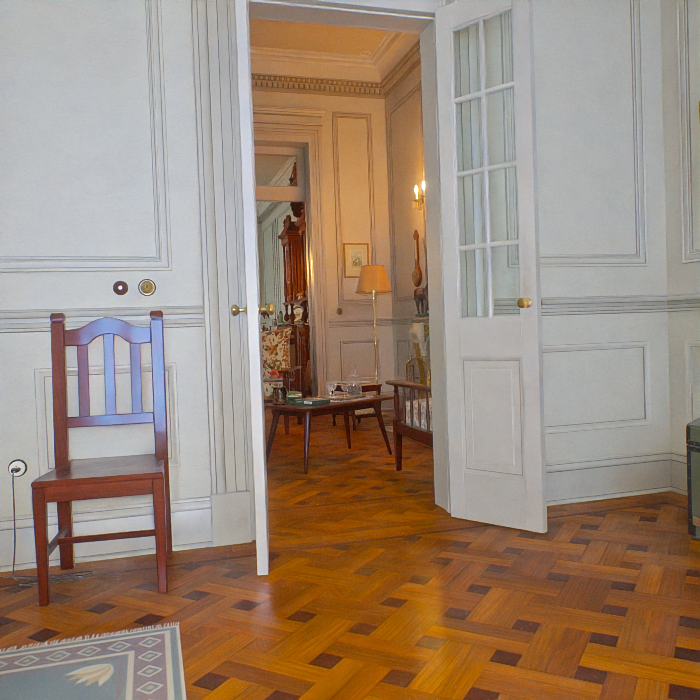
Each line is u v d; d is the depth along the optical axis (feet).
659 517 10.703
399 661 6.372
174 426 9.917
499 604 7.590
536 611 7.372
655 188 12.250
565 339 11.776
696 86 11.506
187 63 9.931
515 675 6.043
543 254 11.630
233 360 10.131
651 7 12.168
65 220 9.501
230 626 7.266
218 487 10.036
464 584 8.214
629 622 7.022
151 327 9.495
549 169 11.638
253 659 6.513
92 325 9.364
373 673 6.167
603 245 11.962
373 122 26.032
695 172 11.604
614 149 11.996
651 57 12.184
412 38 22.554
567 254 11.762
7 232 9.298
